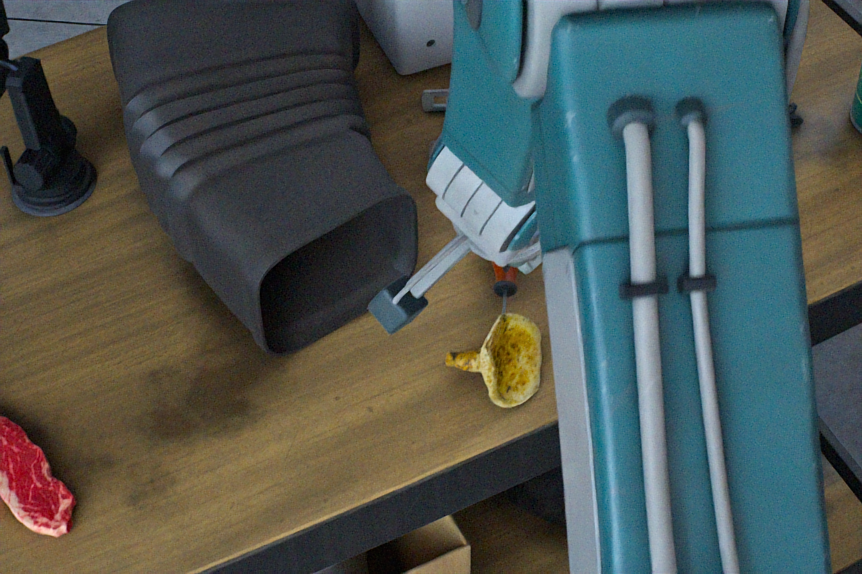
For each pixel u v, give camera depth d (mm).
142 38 1127
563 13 375
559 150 383
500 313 1053
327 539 955
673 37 373
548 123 395
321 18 1141
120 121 1211
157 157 1052
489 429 983
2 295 1079
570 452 417
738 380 374
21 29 2451
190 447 979
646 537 371
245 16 1138
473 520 1574
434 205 1130
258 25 1130
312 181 1005
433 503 986
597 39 371
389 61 1252
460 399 1001
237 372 1023
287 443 979
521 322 991
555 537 1555
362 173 1012
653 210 373
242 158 1025
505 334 991
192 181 1017
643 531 371
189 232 1022
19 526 936
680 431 372
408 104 1213
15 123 1216
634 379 372
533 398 999
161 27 1133
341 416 994
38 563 916
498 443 977
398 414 994
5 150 1111
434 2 1188
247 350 1036
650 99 373
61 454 977
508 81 410
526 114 580
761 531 373
